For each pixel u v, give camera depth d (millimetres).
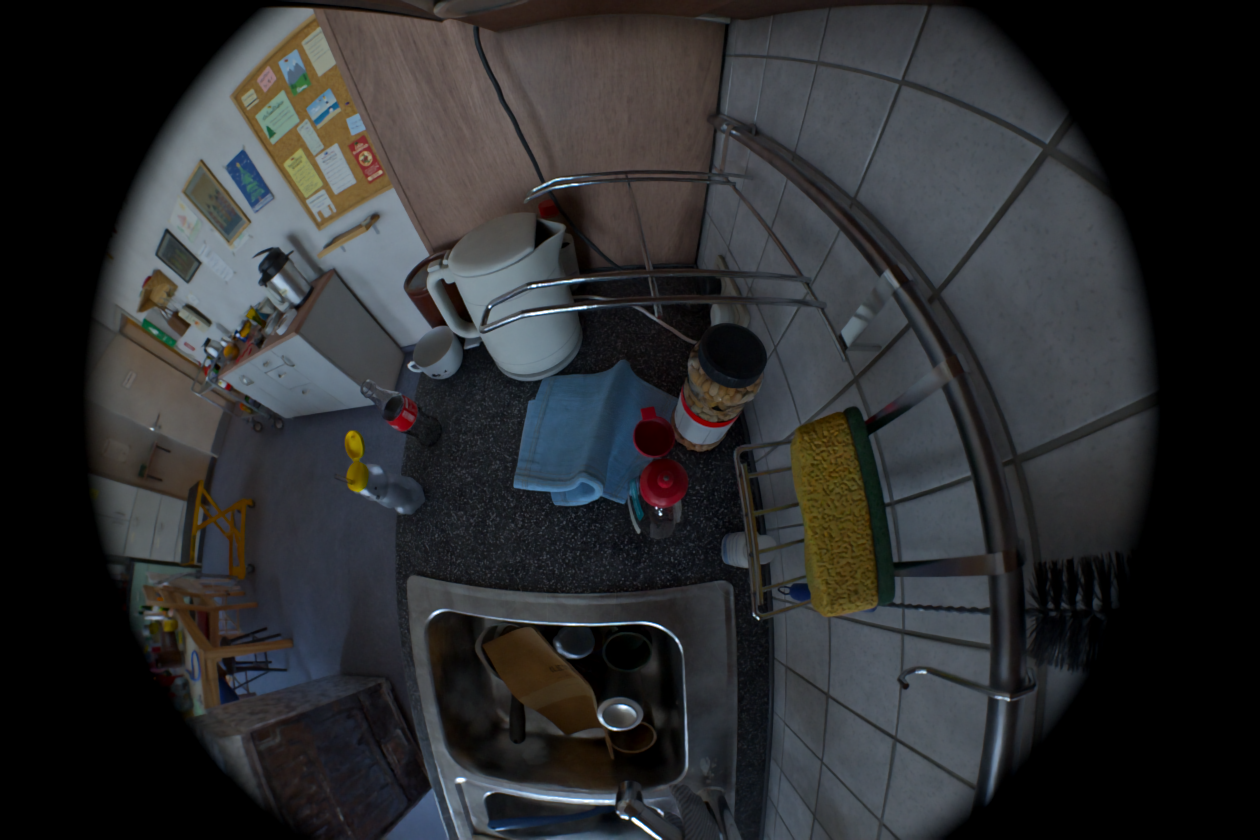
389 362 1563
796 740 157
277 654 656
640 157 368
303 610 898
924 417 116
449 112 237
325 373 1096
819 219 185
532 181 391
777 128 184
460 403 468
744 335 266
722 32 156
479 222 446
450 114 241
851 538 90
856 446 102
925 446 115
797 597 201
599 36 172
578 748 287
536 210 448
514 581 346
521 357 418
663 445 212
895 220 107
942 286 88
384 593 1062
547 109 274
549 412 448
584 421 428
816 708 154
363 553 1151
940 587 82
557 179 244
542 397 460
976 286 65
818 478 108
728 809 123
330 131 392
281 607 857
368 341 1342
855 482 97
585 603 333
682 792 132
